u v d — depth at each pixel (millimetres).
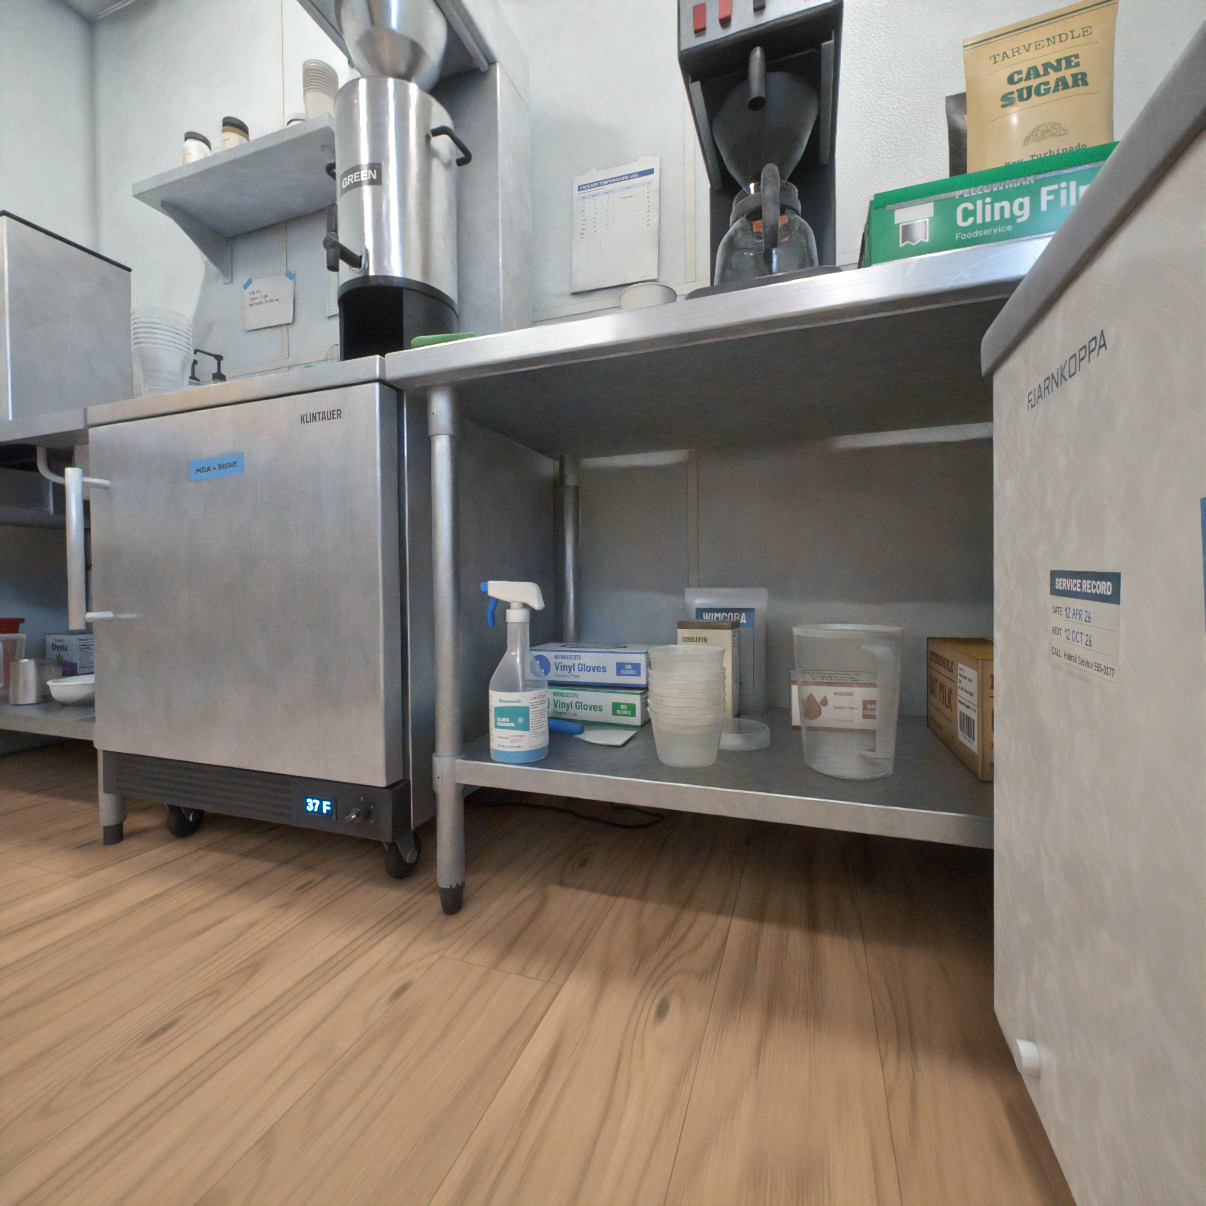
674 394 898
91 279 1516
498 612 1155
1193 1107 261
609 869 1004
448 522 856
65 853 1088
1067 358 384
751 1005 677
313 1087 573
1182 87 253
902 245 621
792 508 1237
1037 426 436
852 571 1199
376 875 992
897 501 1168
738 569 1277
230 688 950
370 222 1030
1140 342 299
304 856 1065
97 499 1055
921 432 1152
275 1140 518
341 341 1092
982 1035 629
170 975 741
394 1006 682
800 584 1234
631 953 775
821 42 771
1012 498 491
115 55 1942
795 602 1238
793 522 1237
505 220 1240
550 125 1411
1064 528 391
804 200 989
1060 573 396
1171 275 273
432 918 862
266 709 923
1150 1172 295
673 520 1325
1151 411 290
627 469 1360
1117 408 322
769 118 820
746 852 1061
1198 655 256
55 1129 531
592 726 1047
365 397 846
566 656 1080
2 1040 637
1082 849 367
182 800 1011
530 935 817
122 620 1038
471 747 920
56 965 763
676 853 1061
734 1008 673
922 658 1158
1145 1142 299
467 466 1054
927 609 1154
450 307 1114
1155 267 286
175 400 982
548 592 1375
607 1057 605
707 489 1297
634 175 1337
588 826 1183
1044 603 425
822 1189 471
